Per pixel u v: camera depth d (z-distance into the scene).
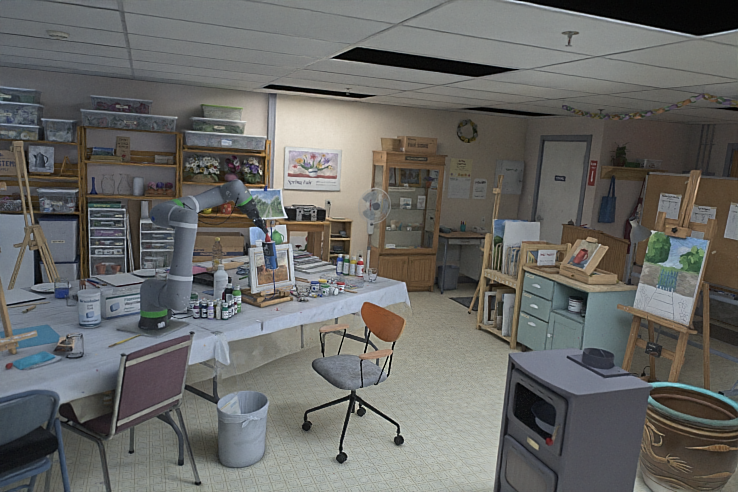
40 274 5.922
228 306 3.195
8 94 5.401
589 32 2.532
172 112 6.099
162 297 2.815
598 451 2.249
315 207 6.430
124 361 2.328
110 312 3.056
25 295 3.358
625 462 2.318
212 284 3.875
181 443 2.958
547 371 2.361
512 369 2.570
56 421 2.231
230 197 3.172
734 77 3.442
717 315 6.628
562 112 6.461
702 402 3.151
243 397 3.210
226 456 2.984
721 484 2.846
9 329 2.490
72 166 5.820
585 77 3.803
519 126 7.673
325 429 3.468
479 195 7.641
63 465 2.226
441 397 4.041
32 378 2.263
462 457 3.247
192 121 6.192
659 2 2.025
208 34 3.155
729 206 4.405
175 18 2.806
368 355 3.037
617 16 2.247
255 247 3.464
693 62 3.062
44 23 3.166
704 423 2.746
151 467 2.948
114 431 2.422
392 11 2.390
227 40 3.302
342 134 6.769
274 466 3.031
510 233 5.393
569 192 6.959
